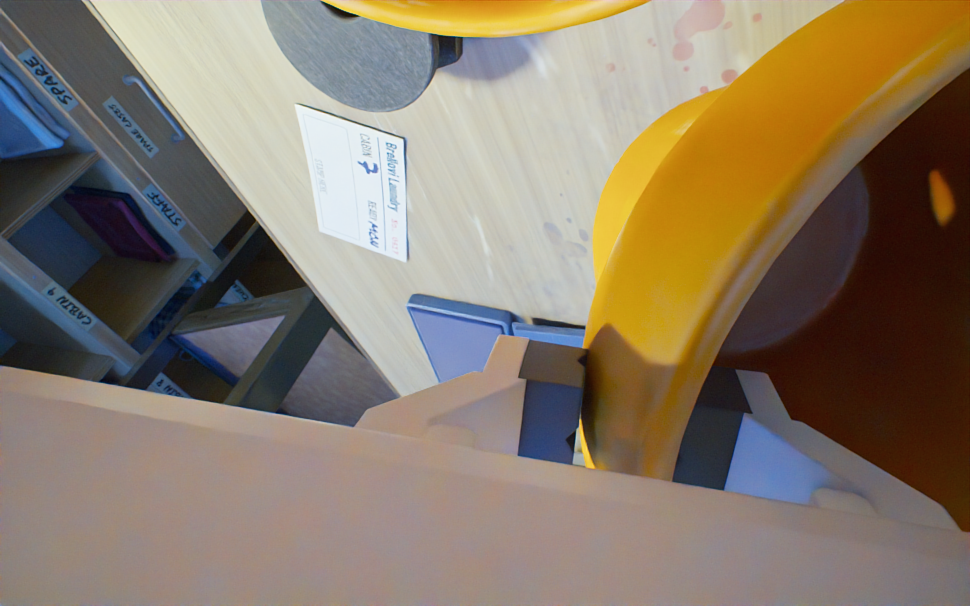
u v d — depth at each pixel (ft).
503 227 1.138
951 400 0.554
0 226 4.226
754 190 0.235
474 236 1.186
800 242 0.650
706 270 0.239
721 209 0.248
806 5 0.687
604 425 0.303
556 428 0.305
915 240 0.611
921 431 0.555
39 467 0.165
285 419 0.200
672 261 0.266
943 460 0.530
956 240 0.572
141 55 1.134
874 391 0.603
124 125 4.724
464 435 0.242
